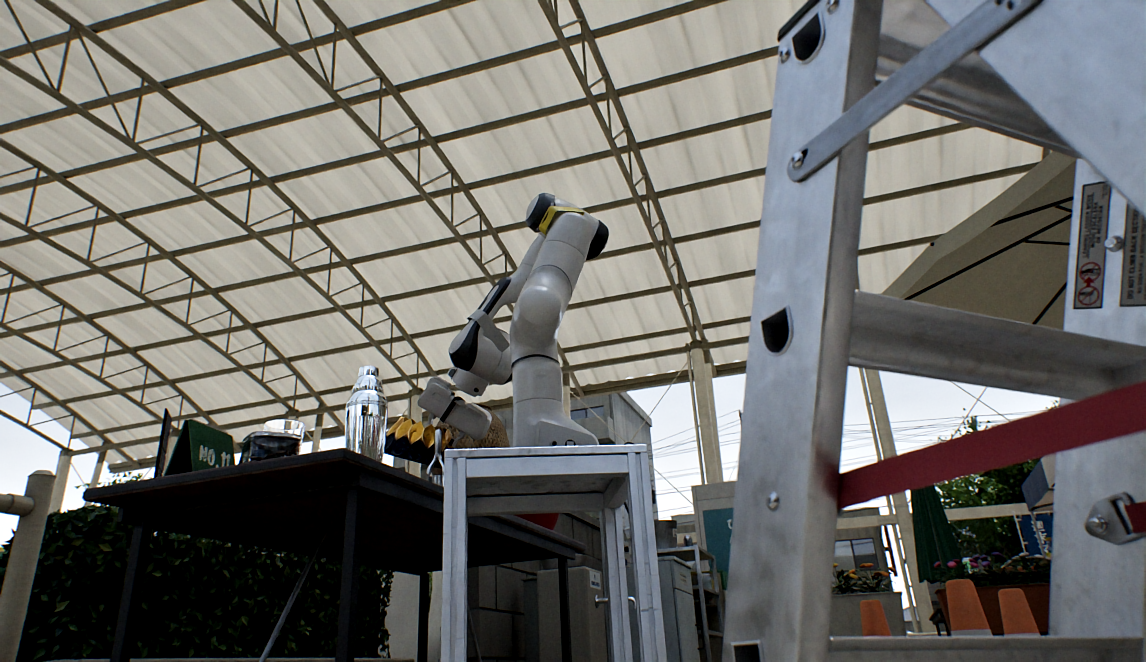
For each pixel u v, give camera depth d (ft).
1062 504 2.844
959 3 1.868
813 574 2.055
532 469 5.214
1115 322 2.773
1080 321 2.872
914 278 15.389
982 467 1.779
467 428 7.188
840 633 12.614
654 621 4.937
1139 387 1.532
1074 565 2.787
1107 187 2.859
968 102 2.505
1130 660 2.613
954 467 1.837
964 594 6.673
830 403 2.095
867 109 2.046
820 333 2.098
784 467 2.148
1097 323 2.822
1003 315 19.109
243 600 9.699
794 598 2.059
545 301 5.913
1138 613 2.608
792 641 2.048
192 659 8.456
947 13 1.893
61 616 7.773
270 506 6.388
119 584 8.166
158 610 8.506
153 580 8.579
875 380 50.719
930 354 2.401
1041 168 12.390
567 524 16.904
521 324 5.991
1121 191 1.499
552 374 5.987
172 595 8.712
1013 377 2.550
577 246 6.430
